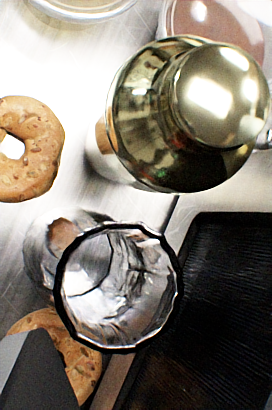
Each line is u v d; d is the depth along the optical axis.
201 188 0.293
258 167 0.343
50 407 0.087
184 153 0.273
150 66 0.277
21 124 0.435
